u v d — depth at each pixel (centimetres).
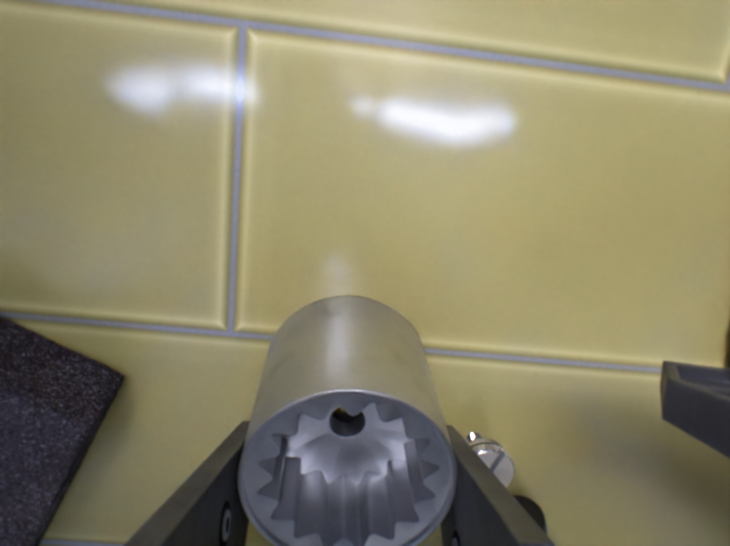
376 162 13.5
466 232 14.2
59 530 16.9
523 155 13.6
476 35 12.6
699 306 15.3
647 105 13.4
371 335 12.6
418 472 12.3
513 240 14.4
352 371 11.0
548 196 14.0
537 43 12.8
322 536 11.9
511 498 8.8
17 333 14.1
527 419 16.3
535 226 14.3
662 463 17.1
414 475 12.3
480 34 12.6
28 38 12.2
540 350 15.5
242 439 12.2
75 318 14.6
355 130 13.2
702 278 15.0
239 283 14.4
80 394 13.5
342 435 13.3
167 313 14.6
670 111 13.4
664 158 13.8
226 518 10.2
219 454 10.9
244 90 12.8
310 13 12.3
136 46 12.4
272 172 13.5
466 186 13.8
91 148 13.1
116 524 16.9
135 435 15.9
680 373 8.4
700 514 17.9
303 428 13.1
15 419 12.6
